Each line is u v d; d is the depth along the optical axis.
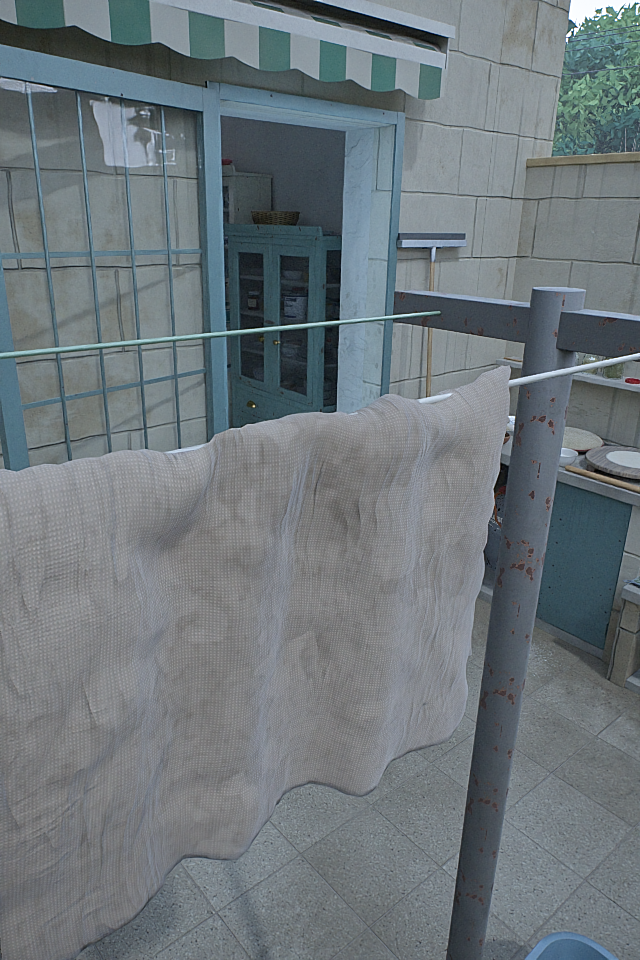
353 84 2.639
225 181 4.366
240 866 2.073
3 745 0.215
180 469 0.233
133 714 0.243
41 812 0.229
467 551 0.354
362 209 3.061
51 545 0.205
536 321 0.558
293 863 2.087
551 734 2.639
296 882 2.027
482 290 3.494
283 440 0.261
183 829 0.294
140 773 0.257
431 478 0.329
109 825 0.254
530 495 0.602
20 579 0.202
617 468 2.910
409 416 0.292
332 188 4.099
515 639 0.654
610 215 3.177
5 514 0.198
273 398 4.288
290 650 0.319
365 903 1.969
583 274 3.336
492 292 3.551
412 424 0.291
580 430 3.381
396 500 0.298
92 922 0.262
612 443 3.409
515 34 3.120
